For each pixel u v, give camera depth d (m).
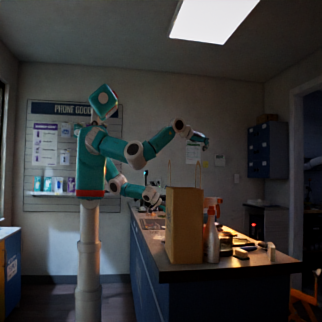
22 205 3.127
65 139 3.233
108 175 1.422
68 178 3.152
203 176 3.568
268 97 3.673
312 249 3.375
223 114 3.655
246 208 3.645
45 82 3.228
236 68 3.331
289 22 2.253
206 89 3.622
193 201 1.012
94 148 1.102
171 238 1.000
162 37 2.627
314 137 3.928
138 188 1.381
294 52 2.809
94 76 3.345
